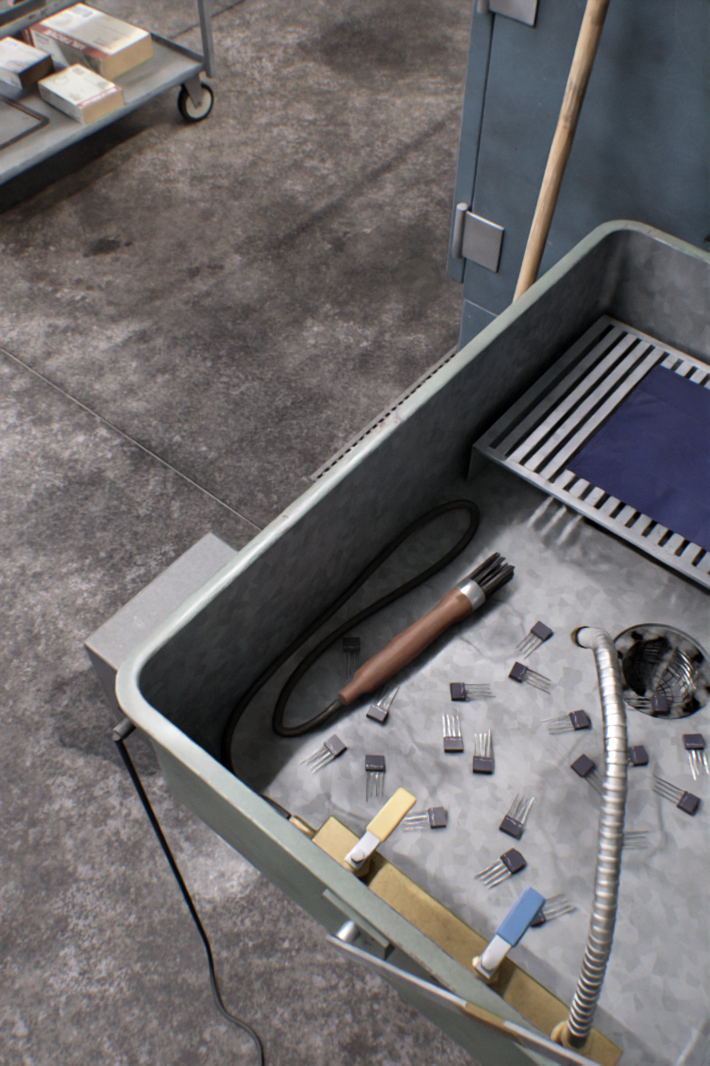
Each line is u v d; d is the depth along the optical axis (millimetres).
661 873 909
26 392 2286
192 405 2265
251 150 2896
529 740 988
